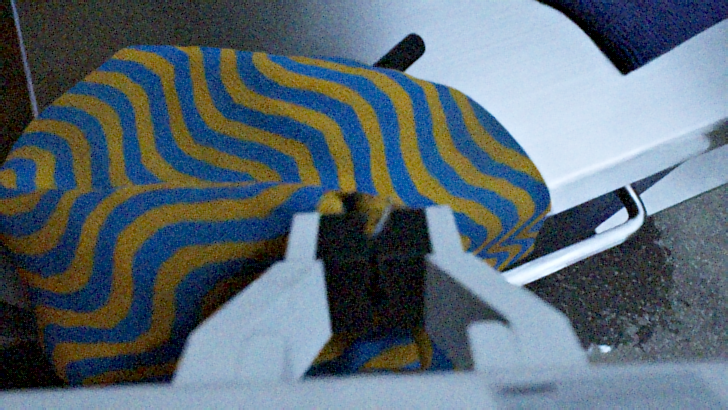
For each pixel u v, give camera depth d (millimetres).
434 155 164
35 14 196
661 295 1050
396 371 157
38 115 177
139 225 119
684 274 1071
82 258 126
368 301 90
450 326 84
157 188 124
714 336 1020
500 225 176
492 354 63
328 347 107
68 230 126
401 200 162
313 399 51
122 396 53
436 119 166
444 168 164
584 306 1035
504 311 70
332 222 93
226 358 66
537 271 270
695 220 1123
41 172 163
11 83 563
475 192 166
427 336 135
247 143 168
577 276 1060
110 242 121
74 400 53
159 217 117
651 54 189
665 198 956
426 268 84
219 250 113
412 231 89
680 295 1052
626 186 293
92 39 193
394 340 110
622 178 202
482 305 73
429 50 197
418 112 165
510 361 62
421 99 167
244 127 168
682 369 52
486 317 73
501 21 204
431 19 203
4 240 144
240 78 170
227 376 63
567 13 207
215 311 130
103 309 132
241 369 64
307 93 163
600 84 193
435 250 84
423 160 163
